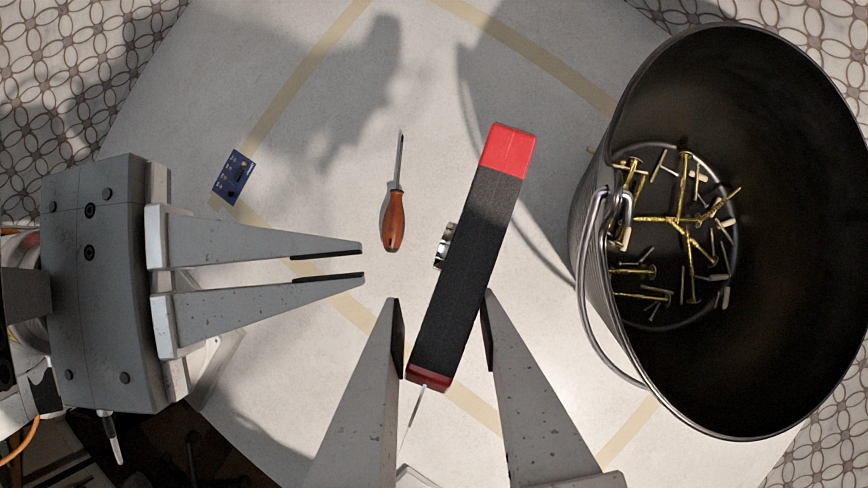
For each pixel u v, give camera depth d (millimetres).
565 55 422
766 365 262
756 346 292
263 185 470
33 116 342
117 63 443
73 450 1439
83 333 131
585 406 425
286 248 155
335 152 458
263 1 471
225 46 478
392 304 166
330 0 457
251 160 472
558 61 423
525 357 132
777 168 296
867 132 224
